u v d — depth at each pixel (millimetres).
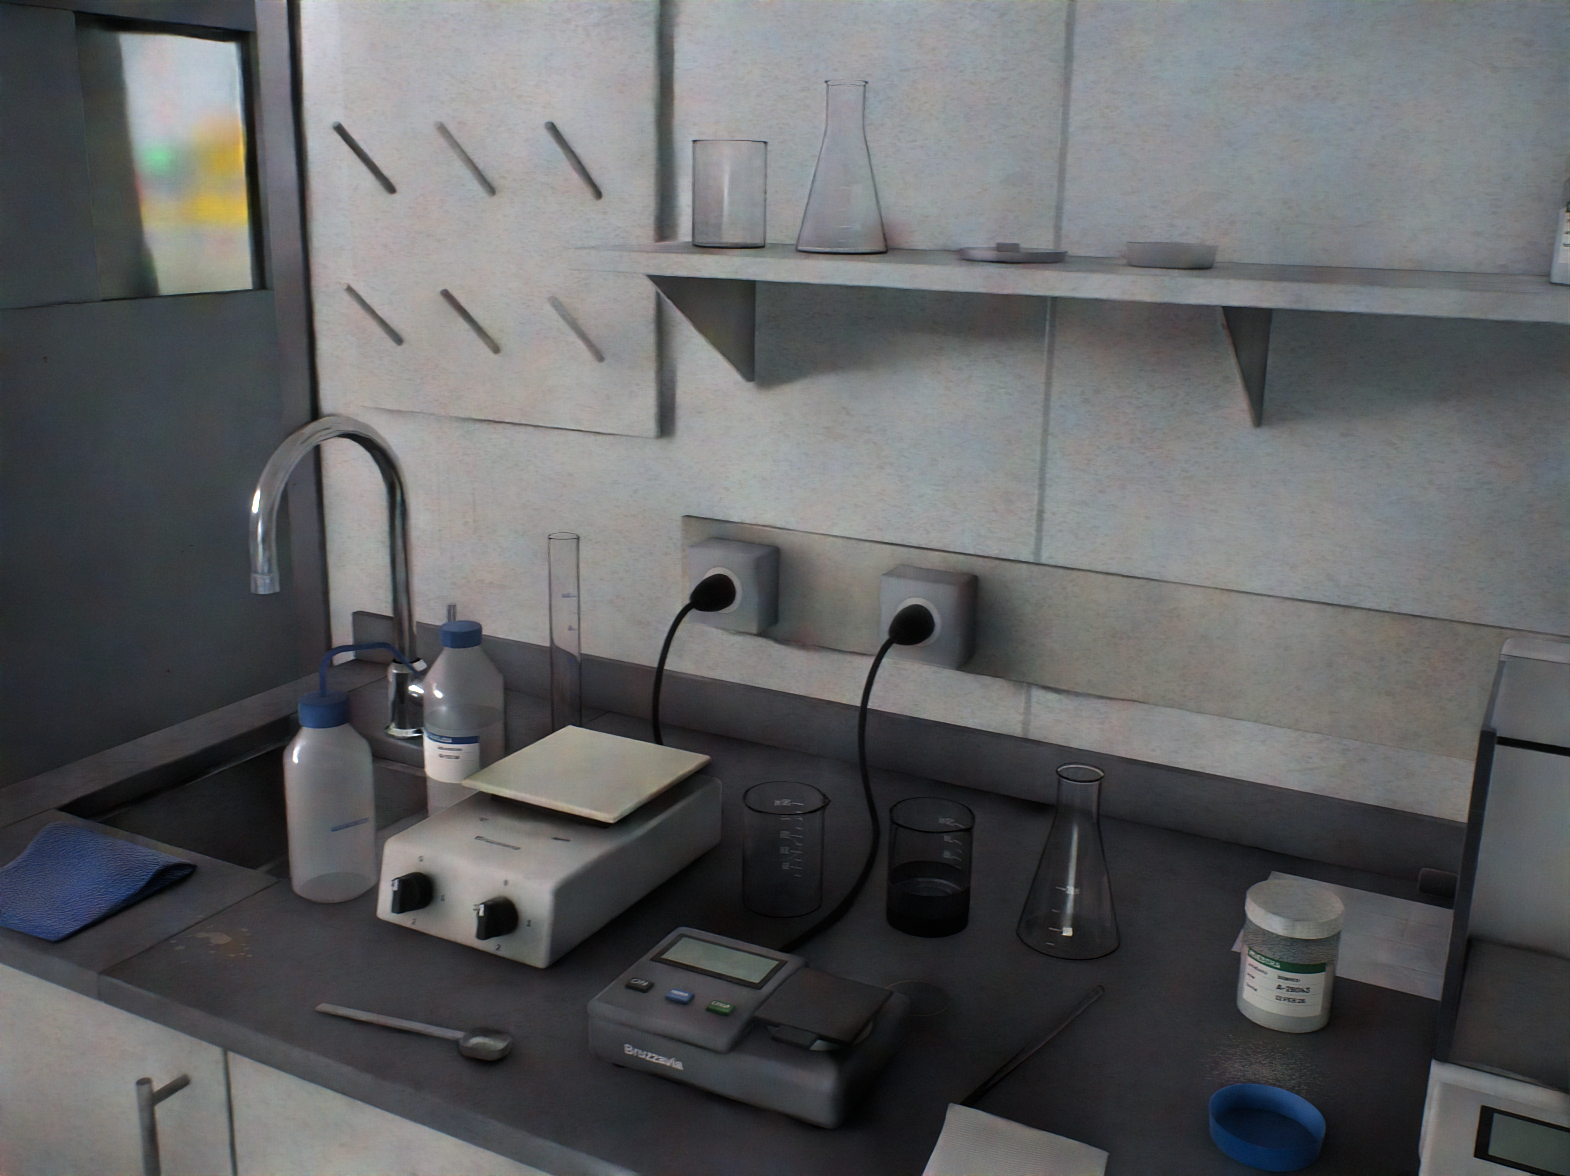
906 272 1215
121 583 2914
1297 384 1325
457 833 1245
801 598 1593
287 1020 1103
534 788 1282
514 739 1655
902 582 1479
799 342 1544
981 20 1384
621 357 1630
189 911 1261
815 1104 973
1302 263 1301
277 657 3299
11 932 1221
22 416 2681
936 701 1561
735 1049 1001
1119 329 1387
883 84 1442
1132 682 1442
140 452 2911
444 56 1652
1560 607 1265
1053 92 1368
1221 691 1403
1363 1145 982
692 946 1115
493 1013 1117
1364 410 1303
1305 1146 979
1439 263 1251
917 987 1164
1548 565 1262
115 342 2828
